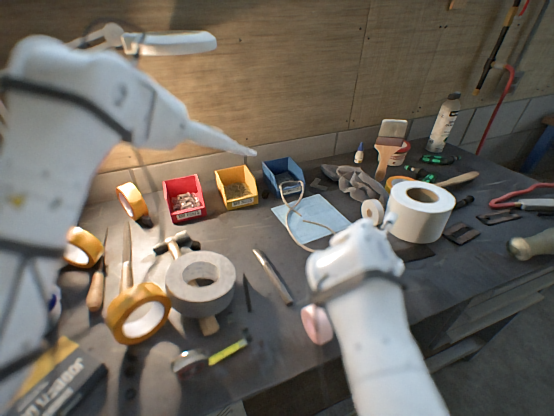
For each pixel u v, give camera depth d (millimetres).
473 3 991
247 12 752
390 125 851
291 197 907
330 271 356
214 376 474
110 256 705
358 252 325
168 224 805
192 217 820
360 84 1012
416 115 1206
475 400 1208
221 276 568
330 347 511
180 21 709
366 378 269
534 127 1602
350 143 1161
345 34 886
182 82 793
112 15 655
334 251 364
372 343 281
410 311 568
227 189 922
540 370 1302
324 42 876
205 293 524
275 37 814
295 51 859
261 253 690
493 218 798
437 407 247
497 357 1351
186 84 800
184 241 734
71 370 457
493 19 1062
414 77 1083
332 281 341
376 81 1030
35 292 258
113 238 760
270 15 776
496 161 1669
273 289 618
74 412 435
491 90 1289
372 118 1126
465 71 1162
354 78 990
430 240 714
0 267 235
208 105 858
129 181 905
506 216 804
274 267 669
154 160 896
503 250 703
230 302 592
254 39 797
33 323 267
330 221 803
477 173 946
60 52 273
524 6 1001
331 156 1143
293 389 1072
